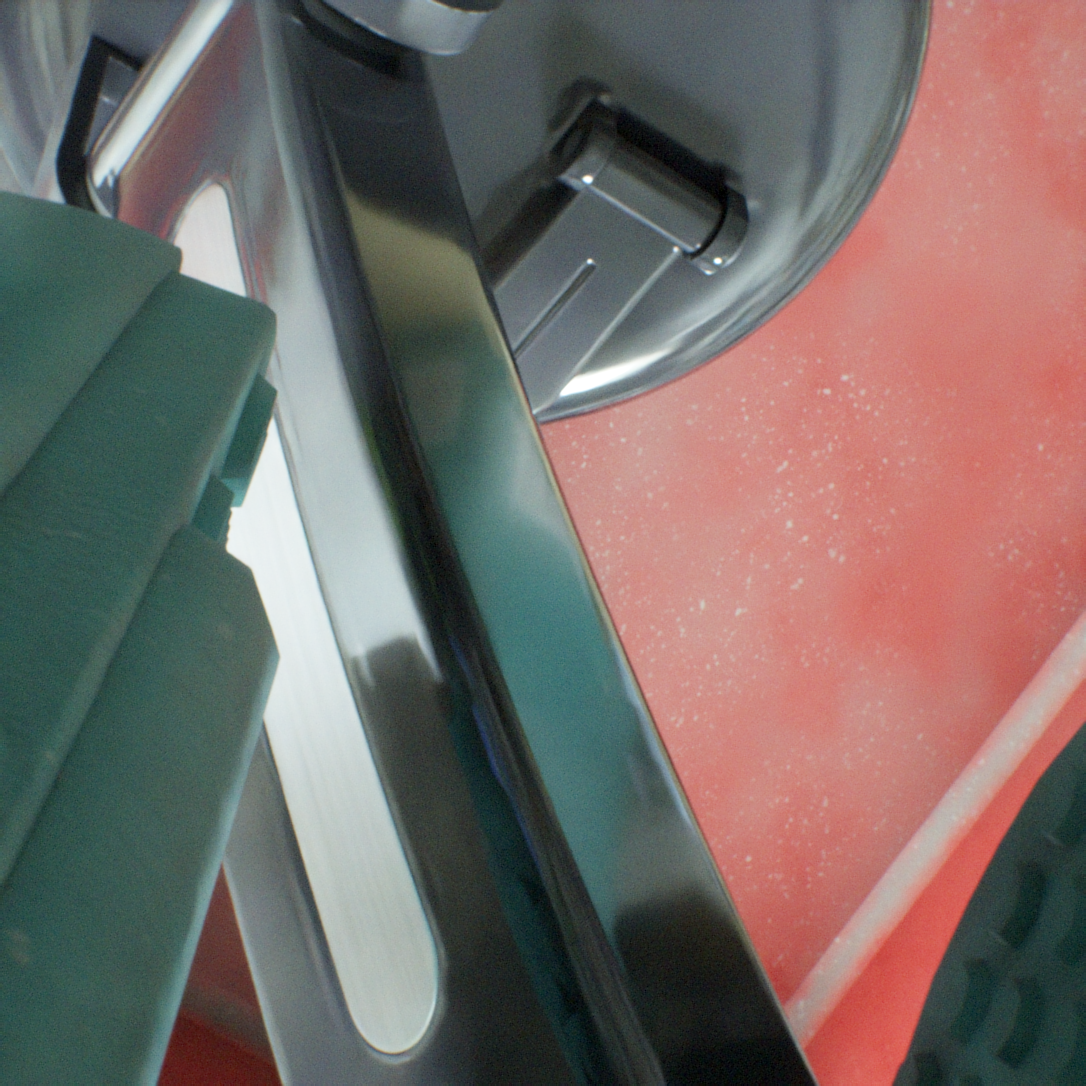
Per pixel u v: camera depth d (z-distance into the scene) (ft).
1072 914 0.218
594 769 0.252
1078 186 1.393
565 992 0.229
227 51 0.344
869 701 1.454
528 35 0.420
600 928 0.233
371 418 0.277
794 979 1.508
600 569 1.307
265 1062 1.281
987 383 1.411
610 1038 0.225
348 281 0.293
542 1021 0.230
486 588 0.263
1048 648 1.523
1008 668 1.510
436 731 0.251
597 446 1.276
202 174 0.337
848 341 1.342
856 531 1.398
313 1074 0.259
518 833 0.239
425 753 0.252
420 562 0.262
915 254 1.345
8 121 0.437
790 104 0.431
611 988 0.228
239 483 0.202
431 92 0.348
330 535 0.277
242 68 0.337
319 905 0.263
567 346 0.458
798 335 1.321
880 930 1.515
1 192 0.195
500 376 0.300
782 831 1.455
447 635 0.255
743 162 0.440
